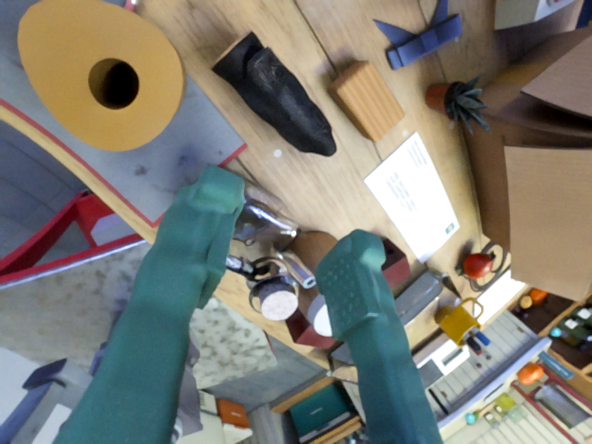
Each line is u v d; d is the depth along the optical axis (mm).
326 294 116
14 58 189
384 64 310
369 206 404
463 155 427
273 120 244
